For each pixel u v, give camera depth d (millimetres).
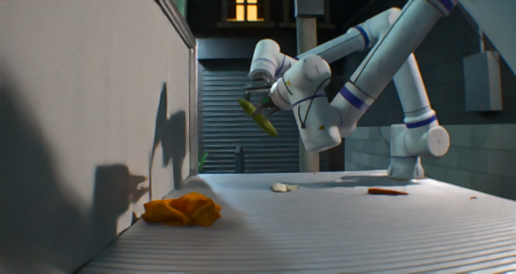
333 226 968
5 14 418
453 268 600
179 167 1809
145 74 1183
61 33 596
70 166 642
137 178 1088
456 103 2921
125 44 965
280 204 1291
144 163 1158
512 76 2168
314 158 3132
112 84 865
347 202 1282
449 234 813
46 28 532
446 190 1410
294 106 959
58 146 596
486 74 2324
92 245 702
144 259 713
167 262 702
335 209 1176
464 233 812
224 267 682
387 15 1535
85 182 695
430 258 676
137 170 1091
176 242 839
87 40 705
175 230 945
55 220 565
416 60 3636
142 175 1133
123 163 953
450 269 598
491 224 851
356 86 992
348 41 1671
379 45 928
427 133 1576
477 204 1101
